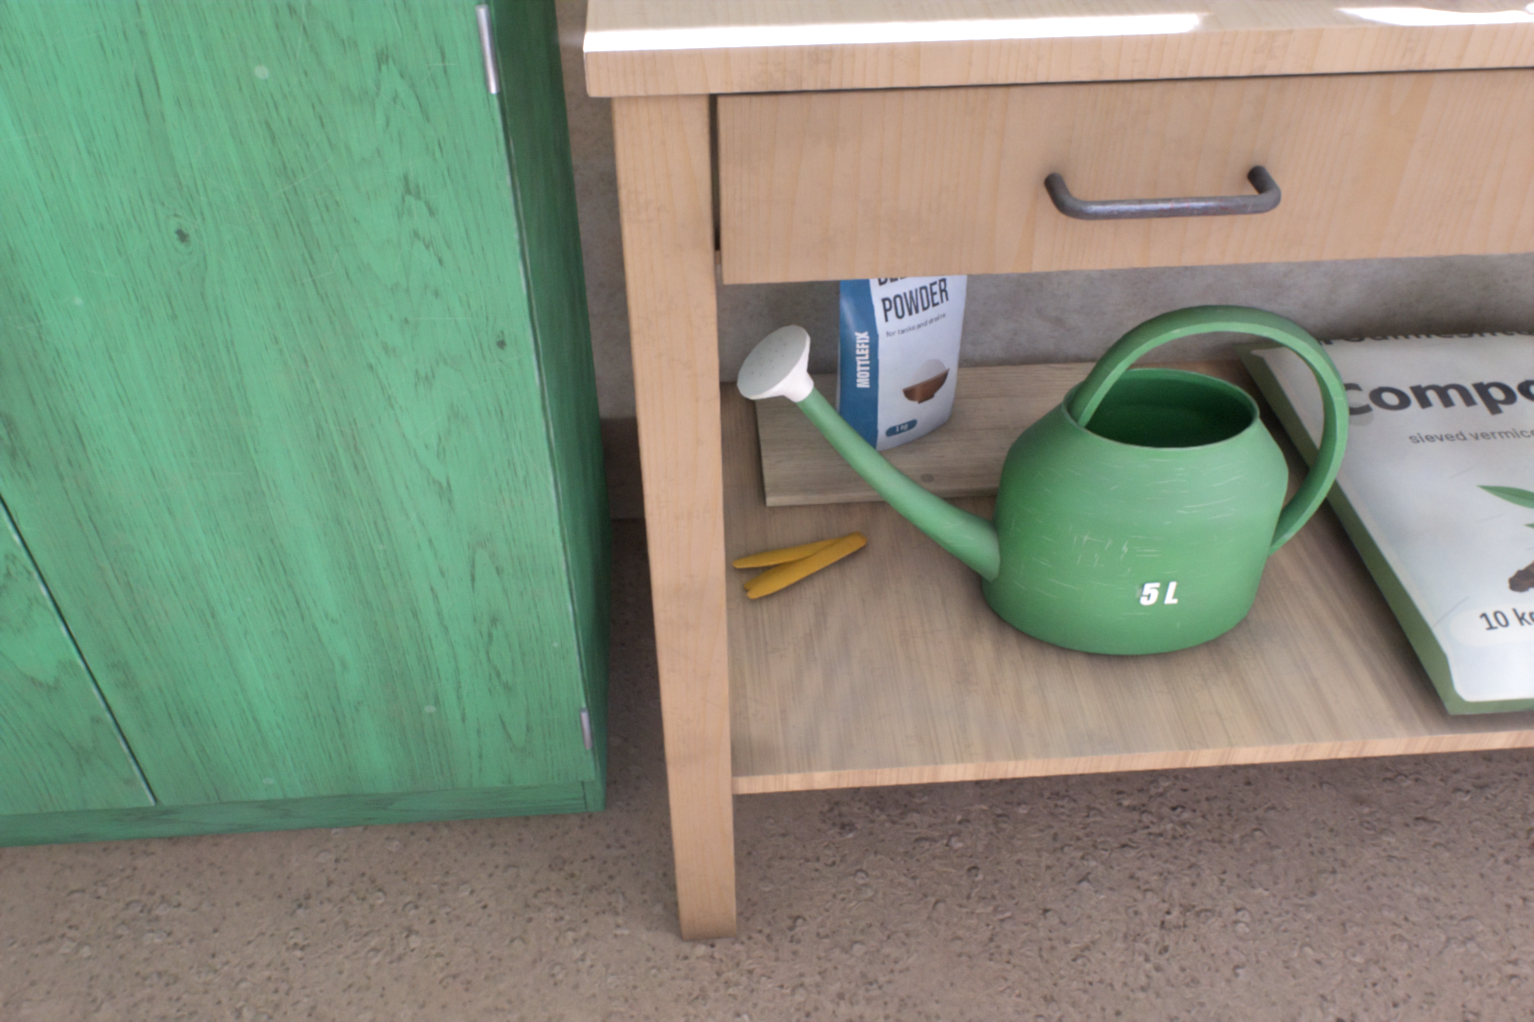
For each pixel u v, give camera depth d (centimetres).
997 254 72.4
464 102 78.0
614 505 158.4
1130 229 71.9
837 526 126.0
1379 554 116.9
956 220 70.8
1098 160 69.0
